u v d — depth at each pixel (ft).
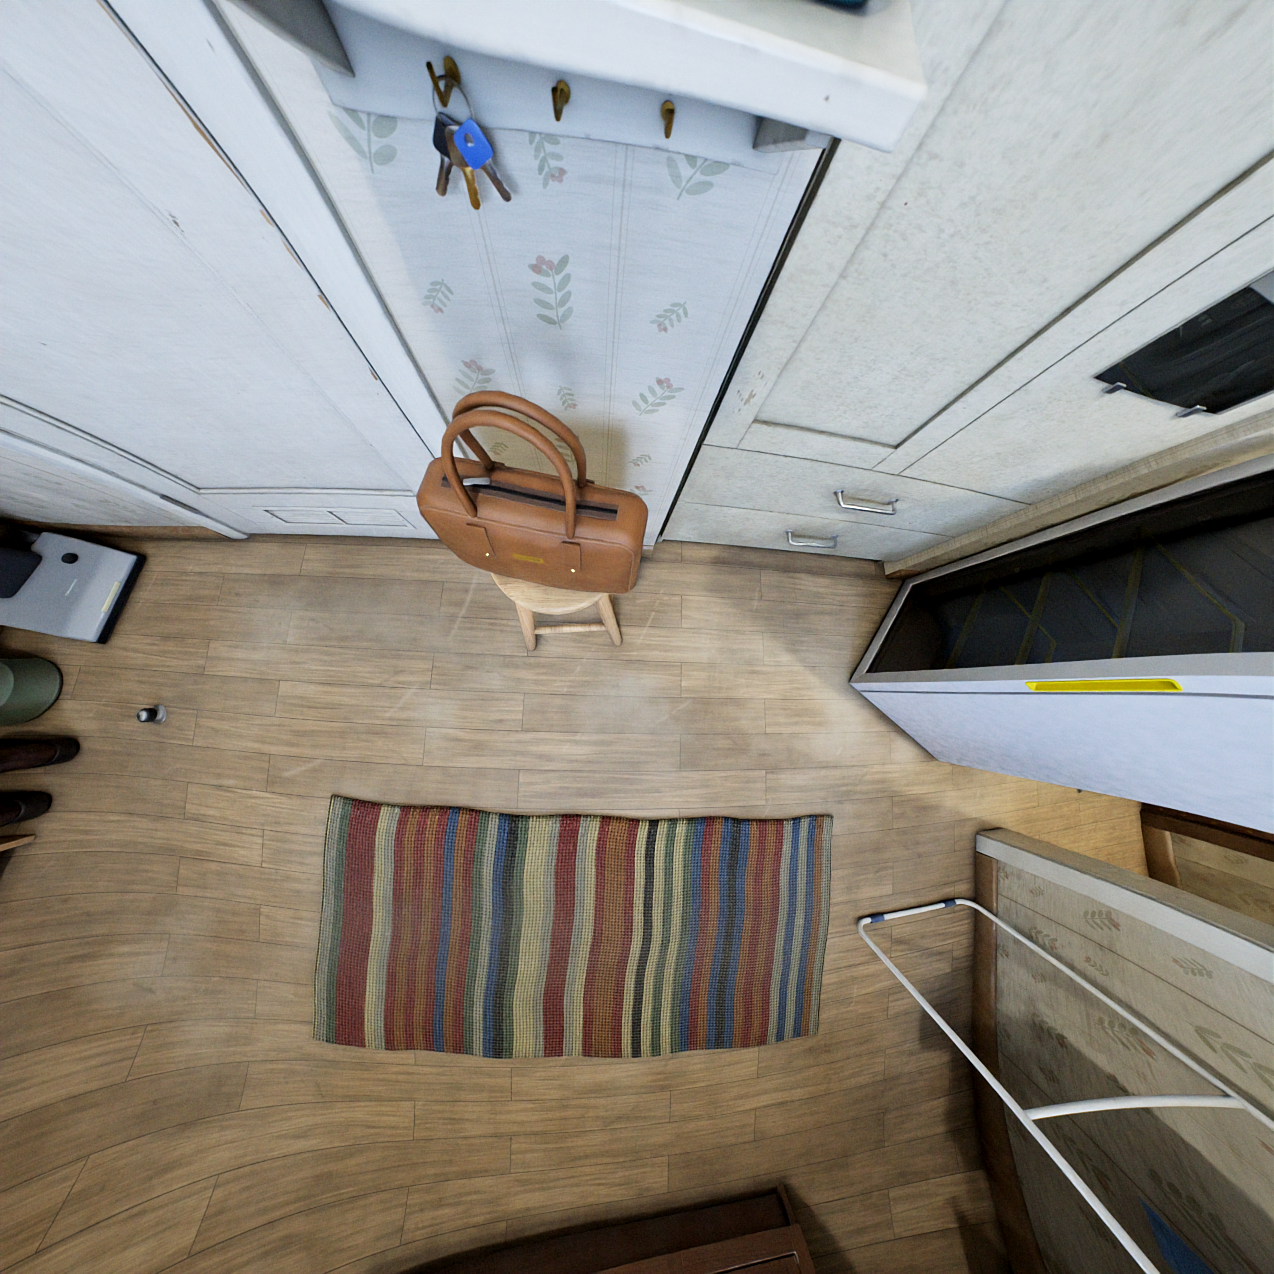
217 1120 2.164
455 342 1.241
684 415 1.636
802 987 2.892
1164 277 0.864
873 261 0.962
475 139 0.600
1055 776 2.272
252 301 0.980
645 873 2.942
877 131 0.384
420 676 3.026
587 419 1.680
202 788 2.585
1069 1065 2.331
